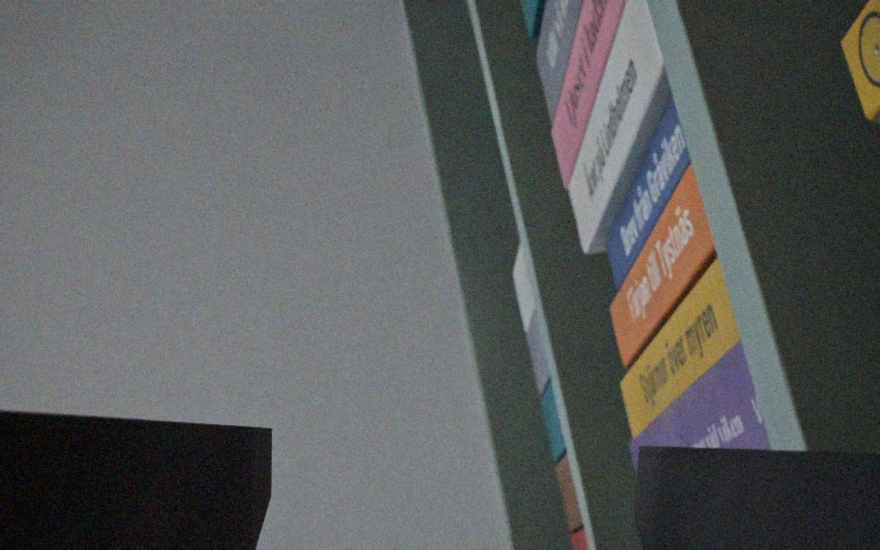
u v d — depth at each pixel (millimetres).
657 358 401
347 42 1611
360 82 1591
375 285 1495
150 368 1460
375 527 1394
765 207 232
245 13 1627
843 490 91
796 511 99
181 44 1611
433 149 903
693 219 326
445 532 1392
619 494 499
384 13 1626
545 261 534
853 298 226
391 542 1389
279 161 1552
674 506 130
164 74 1596
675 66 255
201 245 1514
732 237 236
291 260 1506
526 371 844
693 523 124
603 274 532
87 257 1509
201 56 1605
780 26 245
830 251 229
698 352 348
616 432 508
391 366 1459
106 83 1592
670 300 366
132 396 1448
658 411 414
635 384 445
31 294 1492
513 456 824
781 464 102
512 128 556
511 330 854
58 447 87
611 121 390
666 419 375
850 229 230
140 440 102
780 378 222
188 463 115
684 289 351
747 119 238
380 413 1440
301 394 1448
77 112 1577
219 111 1577
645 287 397
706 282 327
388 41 1611
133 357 1465
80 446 91
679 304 367
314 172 1547
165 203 1533
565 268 533
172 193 1538
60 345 1470
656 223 377
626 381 460
